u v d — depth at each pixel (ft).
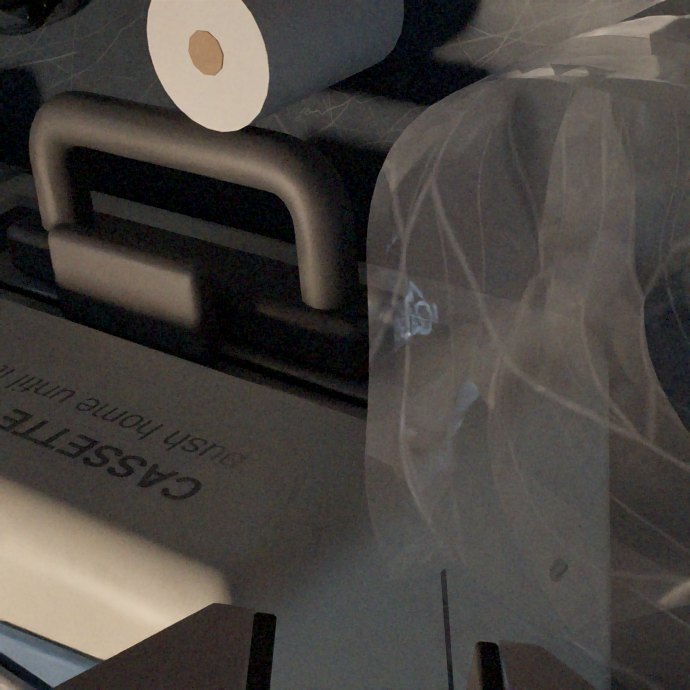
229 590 1.092
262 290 1.438
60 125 1.517
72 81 1.797
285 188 1.359
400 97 1.502
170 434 1.268
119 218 1.614
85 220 1.597
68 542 1.168
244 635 0.440
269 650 0.440
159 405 1.310
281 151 1.360
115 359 1.388
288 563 1.116
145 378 1.353
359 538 1.157
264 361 1.431
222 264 1.495
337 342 1.373
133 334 1.467
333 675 1.158
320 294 1.389
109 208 1.689
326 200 1.352
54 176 1.565
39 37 1.801
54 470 1.235
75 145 1.551
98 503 1.188
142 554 1.134
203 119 1.404
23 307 1.495
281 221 1.676
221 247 1.529
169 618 1.101
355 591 1.154
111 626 1.145
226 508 1.168
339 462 1.210
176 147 1.425
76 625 1.176
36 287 1.609
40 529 1.186
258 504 1.169
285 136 1.374
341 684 1.169
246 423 1.273
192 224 1.633
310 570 1.123
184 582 1.103
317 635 1.129
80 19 1.744
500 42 1.403
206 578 1.101
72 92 1.524
